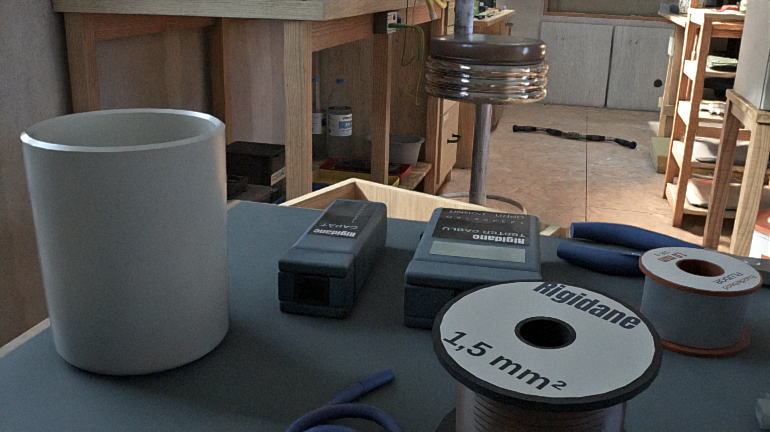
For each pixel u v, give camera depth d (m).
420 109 3.026
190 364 0.300
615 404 0.194
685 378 0.299
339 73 3.071
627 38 5.518
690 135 2.824
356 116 3.109
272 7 1.440
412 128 3.060
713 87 5.793
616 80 5.578
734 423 0.269
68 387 0.280
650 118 5.273
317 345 0.319
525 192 3.364
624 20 5.510
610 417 0.209
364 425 0.263
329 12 1.449
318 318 0.344
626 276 0.402
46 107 1.594
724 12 2.787
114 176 0.258
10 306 1.549
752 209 1.466
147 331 0.281
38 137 0.289
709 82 5.815
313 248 0.355
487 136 2.145
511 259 0.346
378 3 1.784
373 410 0.256
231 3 1.460
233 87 2.472
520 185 3.474
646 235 0.436
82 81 1.619
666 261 0.338
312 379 0.292
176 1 1.490
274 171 2.166
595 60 5.599
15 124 1.508
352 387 0.278
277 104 2.856
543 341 0.233
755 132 1.421
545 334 0.232
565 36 5.632
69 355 0.288
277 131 2.885
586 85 5.640
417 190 3.138
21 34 1.494
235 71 2.473
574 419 0.204
